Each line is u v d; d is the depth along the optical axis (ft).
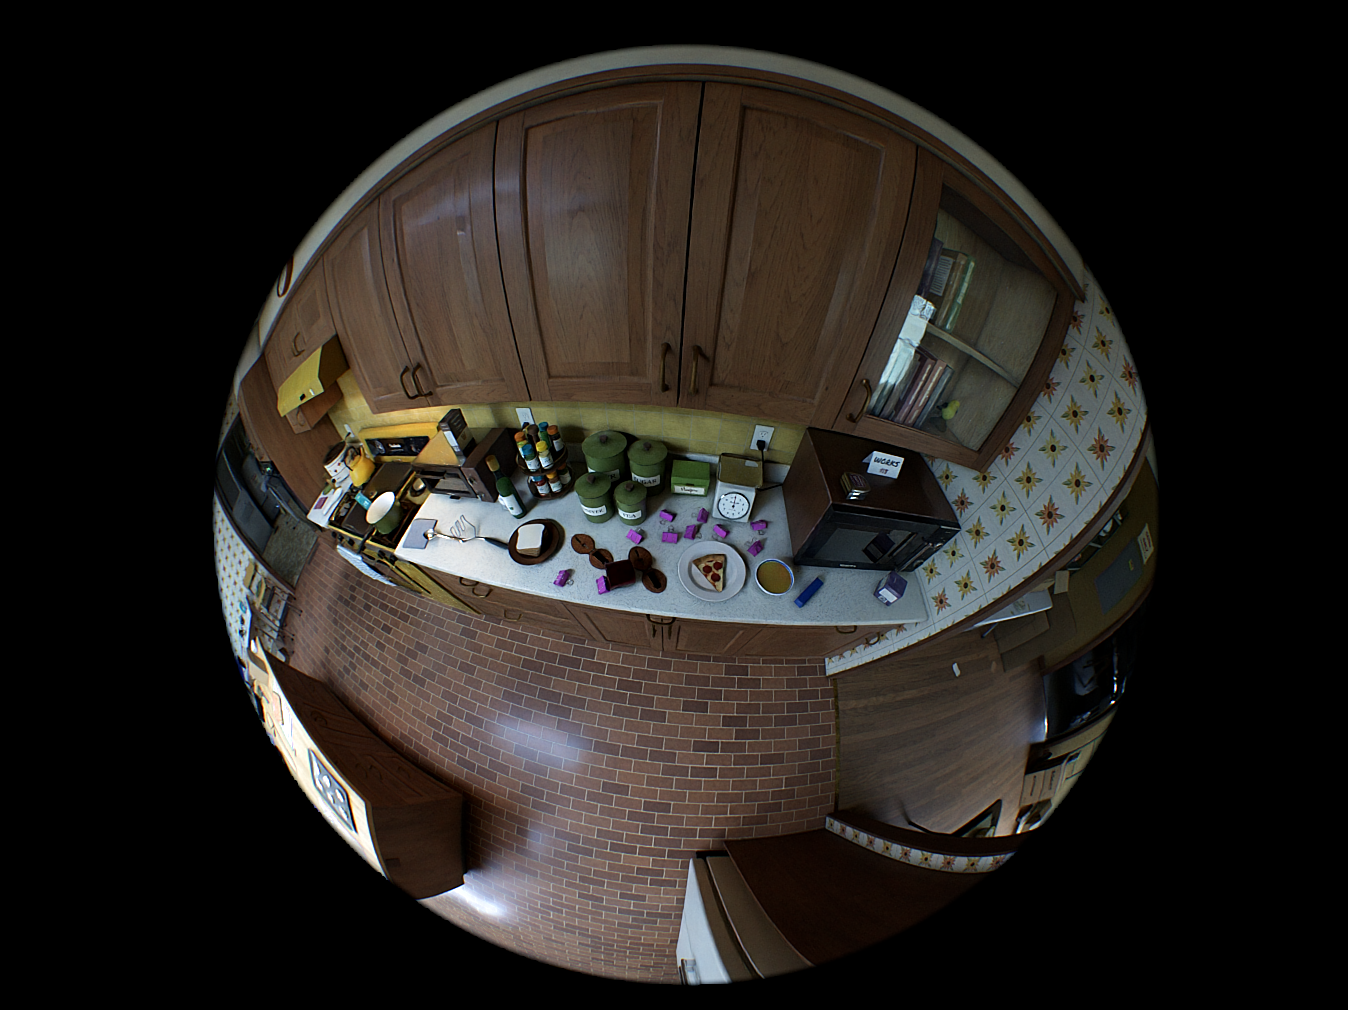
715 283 1.365
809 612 2.789
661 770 3.774
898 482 2.644
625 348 1.745
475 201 0.774
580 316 1.559
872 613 2.785
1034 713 3.122
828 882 1.212
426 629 4.689
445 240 0.940
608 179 0.849
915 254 0.927
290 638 2.611
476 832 2.220
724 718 4.435
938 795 2.765
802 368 1.738
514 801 2.950
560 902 1.518
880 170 0.561
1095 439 0.609
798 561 3.011
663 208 1.012
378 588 4.961
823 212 0.911
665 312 1.534
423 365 1.729
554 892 1.692
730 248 1.201
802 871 1.631
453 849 1.486
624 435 3.595
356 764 1.157
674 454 3.730
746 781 3.677
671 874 2.390
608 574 2.619
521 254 1.172
